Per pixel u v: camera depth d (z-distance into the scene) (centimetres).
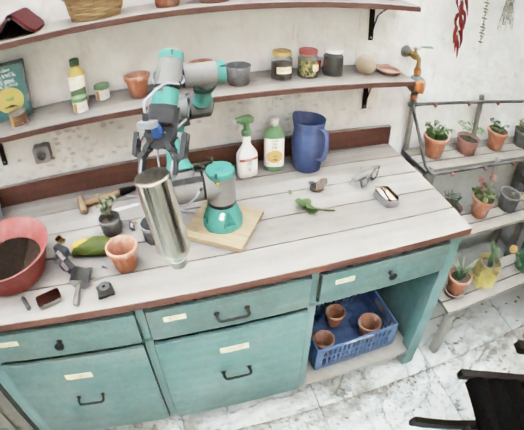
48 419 143.8
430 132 183.2
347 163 176.2
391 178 167.6
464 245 261.9
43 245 123.5
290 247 136.0
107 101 136.1
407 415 173.5
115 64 138.8
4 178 149.4
